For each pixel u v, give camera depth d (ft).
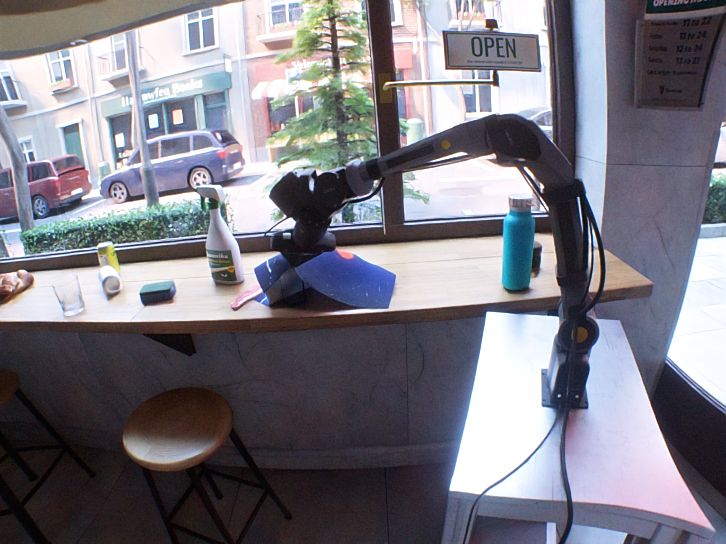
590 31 2.976
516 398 1.846
